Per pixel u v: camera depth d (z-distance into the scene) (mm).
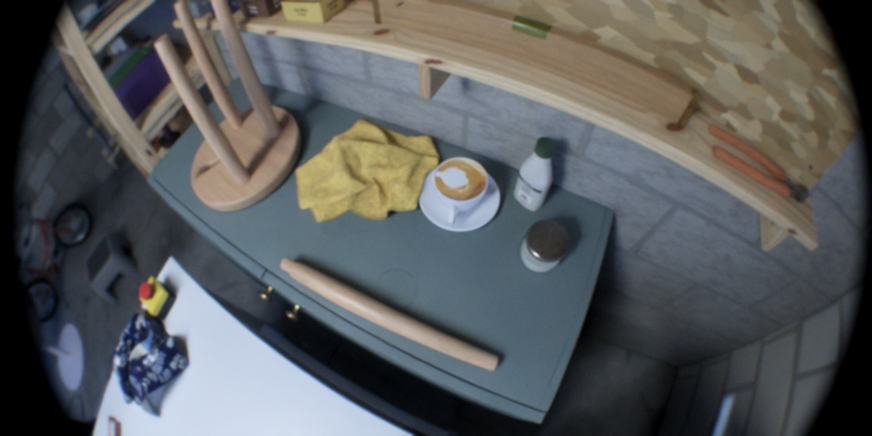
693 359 1051
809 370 398
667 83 326
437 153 727
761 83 279
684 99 328
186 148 774
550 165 566
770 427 439
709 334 851
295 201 682
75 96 1193
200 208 675
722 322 763
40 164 1023
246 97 864
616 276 862
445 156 737
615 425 1083
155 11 800
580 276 599
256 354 577
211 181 669
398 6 420
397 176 693
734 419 627
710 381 887
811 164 286
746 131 347
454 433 975
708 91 348
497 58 411
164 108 743
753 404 577
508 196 686
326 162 702
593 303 1055
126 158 1847
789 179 309
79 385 946
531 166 579
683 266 684
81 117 1319
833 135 223
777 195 309
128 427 428
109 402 447
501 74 393
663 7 300
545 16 402
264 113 657
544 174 572
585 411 1130
